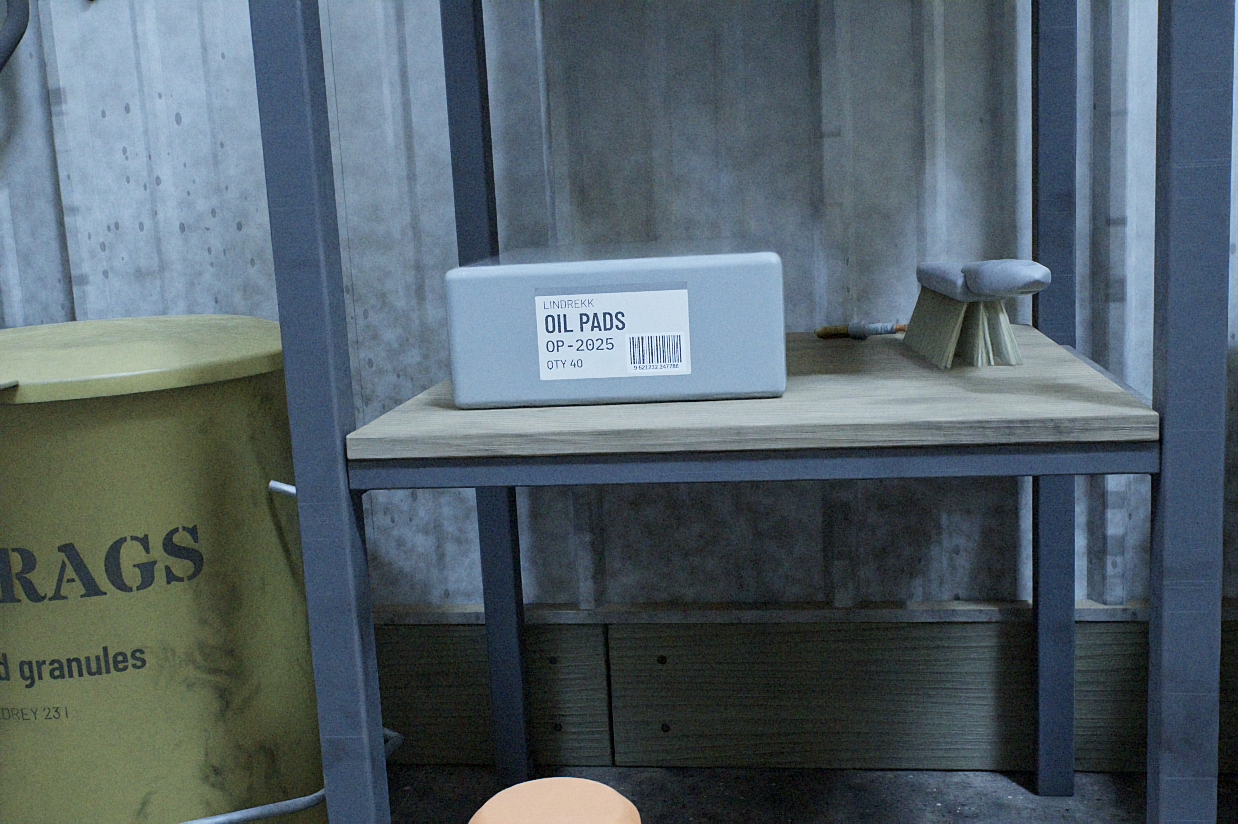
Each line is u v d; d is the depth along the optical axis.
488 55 1.150
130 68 1.199
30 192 1.233
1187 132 0.652
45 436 0.838
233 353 0.890
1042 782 1.121
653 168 1.143
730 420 0.725
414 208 1.182
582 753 1.226
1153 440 0.683
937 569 1.168
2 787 0.890
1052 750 1.115
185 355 0.871
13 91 1.218
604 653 1.207
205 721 0.908
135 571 0.869
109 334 0.914
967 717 1.168
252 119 1.191
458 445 0.736
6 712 0.876
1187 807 0.711
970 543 1.164
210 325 0.957
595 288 0.781
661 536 1.203
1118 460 0.689
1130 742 1.151
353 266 1.201
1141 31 1.072
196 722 0.904
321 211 0.726
